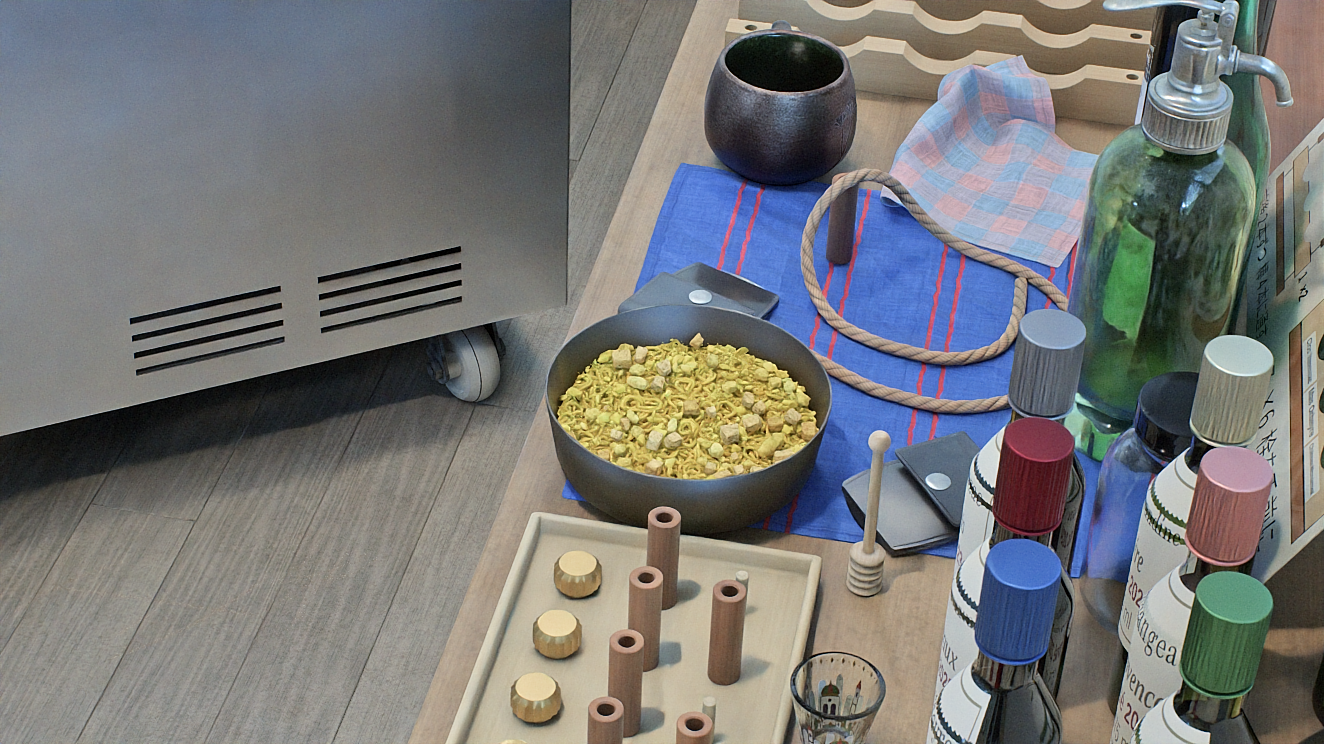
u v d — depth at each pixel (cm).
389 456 272.2
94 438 272.8
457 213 258.7
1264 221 163.7
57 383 250.0
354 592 254.4
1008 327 158.1
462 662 133.2
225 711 240.2
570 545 140.4
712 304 157.5
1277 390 147.0
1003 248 166.4
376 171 251.3
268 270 252.8
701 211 169.0
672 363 148.2
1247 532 111.3
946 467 145.2
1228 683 104.9
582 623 135.3
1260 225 163.9
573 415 145.3
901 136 177.9
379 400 280.0
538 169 259.8
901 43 181.5
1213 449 111.9
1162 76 137.9
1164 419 128.1
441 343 274.4
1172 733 107.7
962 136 175.7
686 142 176.2
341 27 239.6
